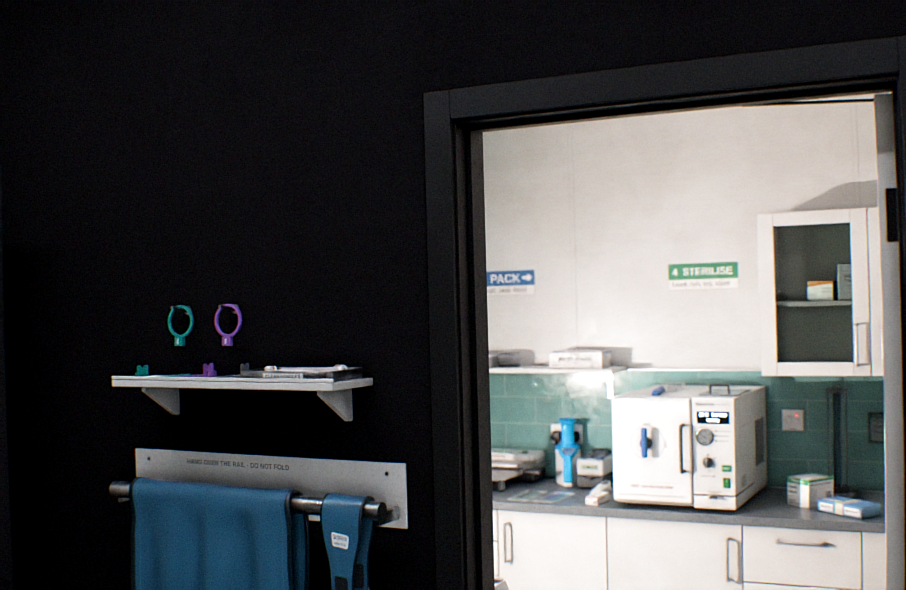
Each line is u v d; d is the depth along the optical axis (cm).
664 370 460.3
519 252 492.2
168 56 252.4
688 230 456.1
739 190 446.1
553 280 484.6
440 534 217.9
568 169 481.1
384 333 225.2
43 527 272.7
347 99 229.2
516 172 492.7
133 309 257.6
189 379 230.3
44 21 272.0
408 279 222.5
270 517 224.6
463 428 216.7
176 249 251.2
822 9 184.3
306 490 233.9
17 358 276.7
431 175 218.5
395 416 224.1
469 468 218.4
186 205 249.8
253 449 241.1
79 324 266.1
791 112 435.9
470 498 218.5
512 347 494.0
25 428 275.5
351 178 228.8
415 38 221.6
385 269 225.0
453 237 216.4
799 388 434.4
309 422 234.0
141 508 242.6
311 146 233.5
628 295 468.5
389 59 224.5
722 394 399.2
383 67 225.1
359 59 227.8
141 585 243.3
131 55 257.9
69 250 267.6
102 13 262.4
